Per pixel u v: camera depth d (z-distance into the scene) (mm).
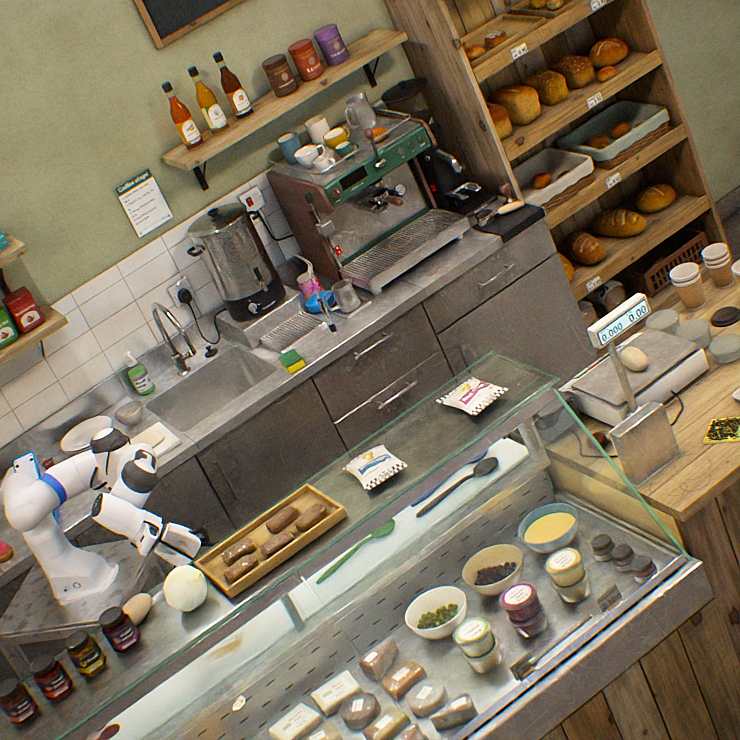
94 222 5667
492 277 5816
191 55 5693
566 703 3867
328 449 5644
